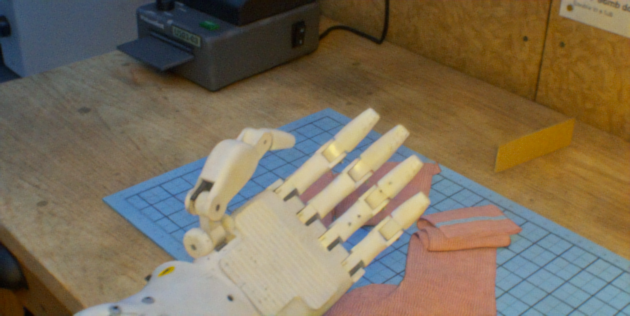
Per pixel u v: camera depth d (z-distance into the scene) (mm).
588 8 938
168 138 942
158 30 1061
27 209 817
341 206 782
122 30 1326
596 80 964
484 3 1046
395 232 531
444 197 842
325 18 1262
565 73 992
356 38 1197
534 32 1005
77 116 983
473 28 1072
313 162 535
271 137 500
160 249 766
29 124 964
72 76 1075
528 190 861
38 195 839
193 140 939
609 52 940
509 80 1056
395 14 1165
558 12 971
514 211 822
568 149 935
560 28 976
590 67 964
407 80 1081
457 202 834
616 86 947
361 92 1049
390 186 532
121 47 1044
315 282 485
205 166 471
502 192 857
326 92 1047
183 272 426
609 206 838
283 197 525
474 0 1056
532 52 1017
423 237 763
